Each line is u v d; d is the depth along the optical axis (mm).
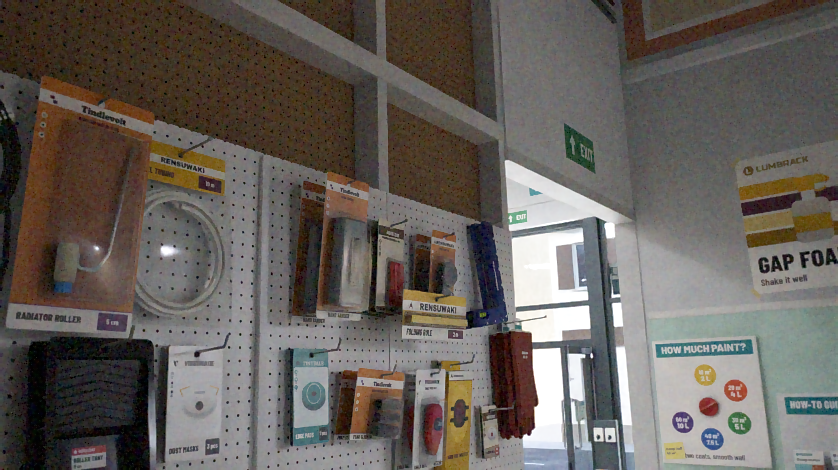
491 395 1985
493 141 2281
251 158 1373
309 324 1437
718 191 3061
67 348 941
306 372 1375
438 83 2174
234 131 1467
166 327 1164
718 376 2932
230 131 1458
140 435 1011
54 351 926
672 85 3260
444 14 2269
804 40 2940
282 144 1577
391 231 1608
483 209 2264
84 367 963
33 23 1148
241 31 1522
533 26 2623
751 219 2959
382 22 1825
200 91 1409
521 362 1988
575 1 3044
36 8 1156
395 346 1659
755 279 2914
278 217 1409
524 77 2489
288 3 1663
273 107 1571
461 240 1975
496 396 1976
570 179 2691
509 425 1932
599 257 7453
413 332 1541
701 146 3136
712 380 2944
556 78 2734
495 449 1908
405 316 1521
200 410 1163
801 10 2965
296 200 1458
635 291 3216
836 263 2744
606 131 3129
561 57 2811
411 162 1989
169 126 1227
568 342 7578
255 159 1381
